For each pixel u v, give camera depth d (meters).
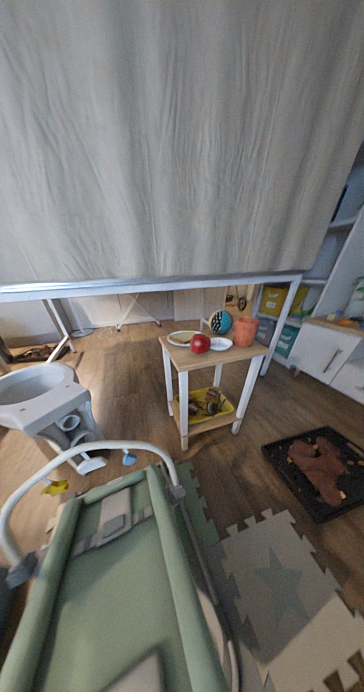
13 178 0.417
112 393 1.238
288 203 0.658
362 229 0.881
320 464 0.726
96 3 0.332
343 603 0.437
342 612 0.426
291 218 0.706
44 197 0.448
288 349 1.418
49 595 0.297
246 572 0.487
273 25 0.420
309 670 0.367
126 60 0.380
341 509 0.598
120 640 0.254
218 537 0.552
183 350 0.596
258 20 0.409
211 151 0.506
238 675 0.359
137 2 0.350
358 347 0.887
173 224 0.577
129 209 0.514
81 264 0.555
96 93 0.391
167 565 0.303
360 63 0.503
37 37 0.337
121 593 0.305
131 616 0.275
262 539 0.544
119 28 0.356
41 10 0.325
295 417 0.985
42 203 0.454
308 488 0.667
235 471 0.737
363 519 0.585
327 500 0.629
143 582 0.311
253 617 0.424
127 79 0.393
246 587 0.464
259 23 0.412
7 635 0.420
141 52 0.383
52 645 0.262
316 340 1.062
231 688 0.354
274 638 0.399
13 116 0.371
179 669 0.223
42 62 0.353
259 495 0.657
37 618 0.267
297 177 0.621
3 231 0.465
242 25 0.403
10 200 0.437
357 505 0.582
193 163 0.515
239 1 0.384
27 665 0.229
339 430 0.898
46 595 0.294
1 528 0.305
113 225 0.535
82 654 0.249
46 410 0.524
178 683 0.214
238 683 0.350
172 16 0.369
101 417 1.038
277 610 0.431
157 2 0.354
